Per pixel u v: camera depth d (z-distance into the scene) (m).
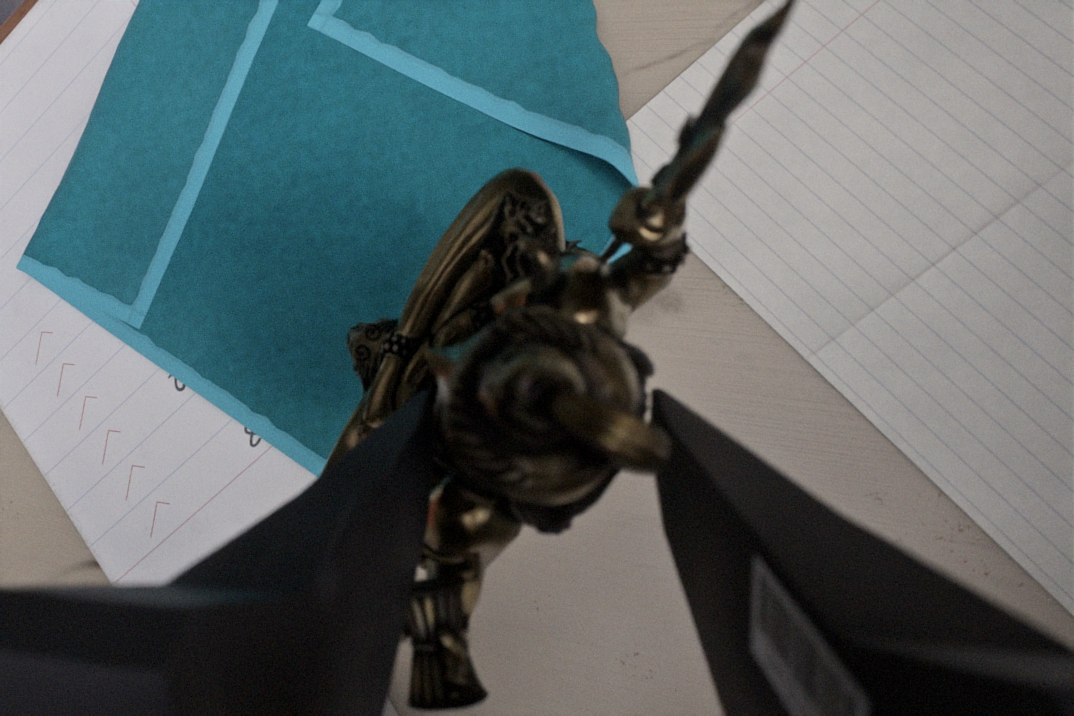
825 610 0.063
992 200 0.234
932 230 0.238
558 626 0.268
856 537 0.072
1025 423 0.226
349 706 0.087
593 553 0.266
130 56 0.344
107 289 0.343
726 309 0.257
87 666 0.053
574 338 0.086
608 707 0.260
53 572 0.344
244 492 0.314
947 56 0.241
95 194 0.349
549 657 0.268
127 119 0.345
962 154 0.237
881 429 0.239
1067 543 0.221
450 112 0.295
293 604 0.072
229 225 0.325
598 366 0.084
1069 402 0.223
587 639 0.264
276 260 0.316
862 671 0.057
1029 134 0.232
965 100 0.238
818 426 0.245
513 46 0.286
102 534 0.334
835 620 0.062
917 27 0.244
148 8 0.344
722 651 0.088
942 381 0.234
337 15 0.315
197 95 0.335
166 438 0.328
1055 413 0.224
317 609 0.077
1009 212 0.232
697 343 0.260
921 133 0.242
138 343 0.336
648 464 0.067
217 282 0.325
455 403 0.087
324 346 0.305
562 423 0.068
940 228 0.238
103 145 0.347
